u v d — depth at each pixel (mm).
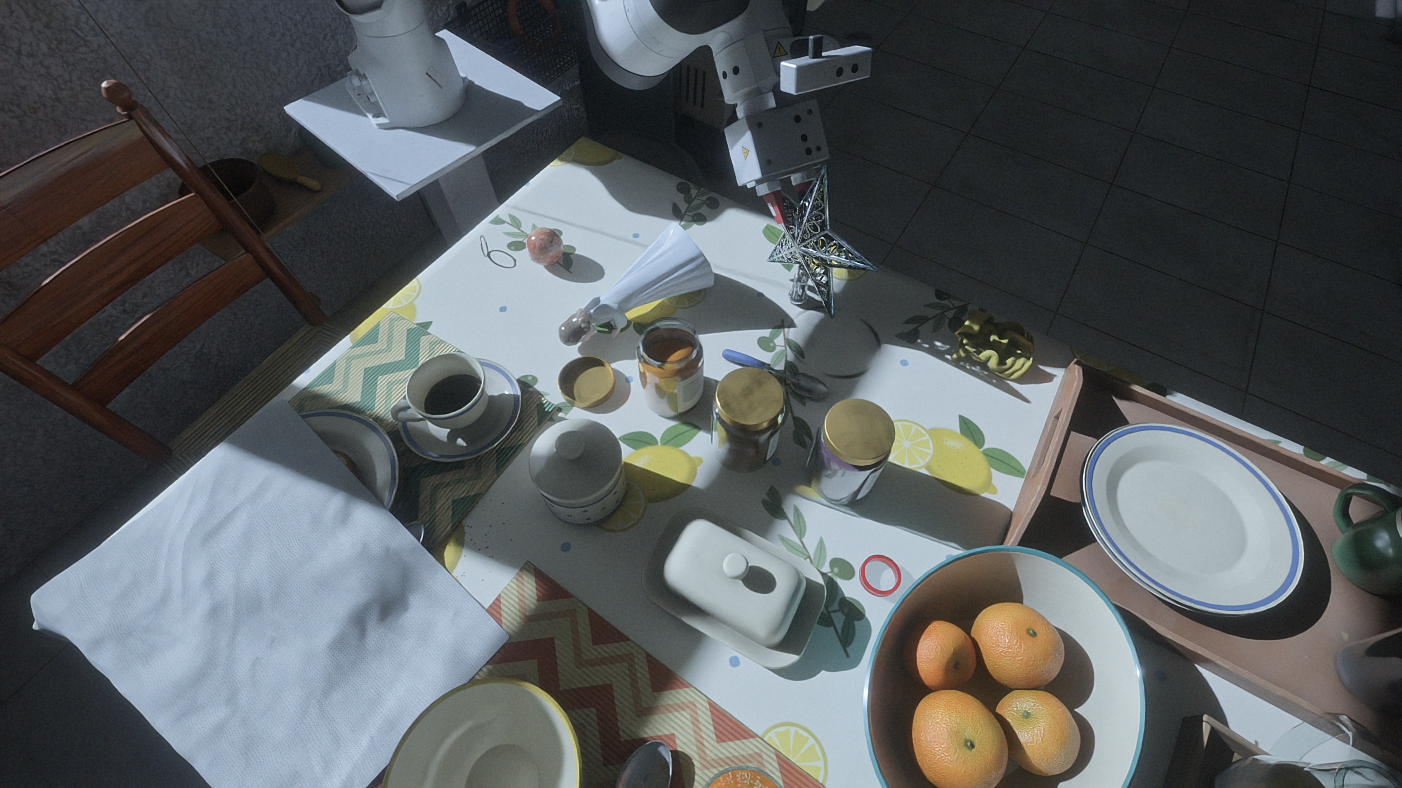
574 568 631
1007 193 2062
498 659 581
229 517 630
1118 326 1765
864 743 549
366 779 528
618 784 522
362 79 1000
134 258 913
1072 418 716
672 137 2005
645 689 568
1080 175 2110
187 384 1526
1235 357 1708
